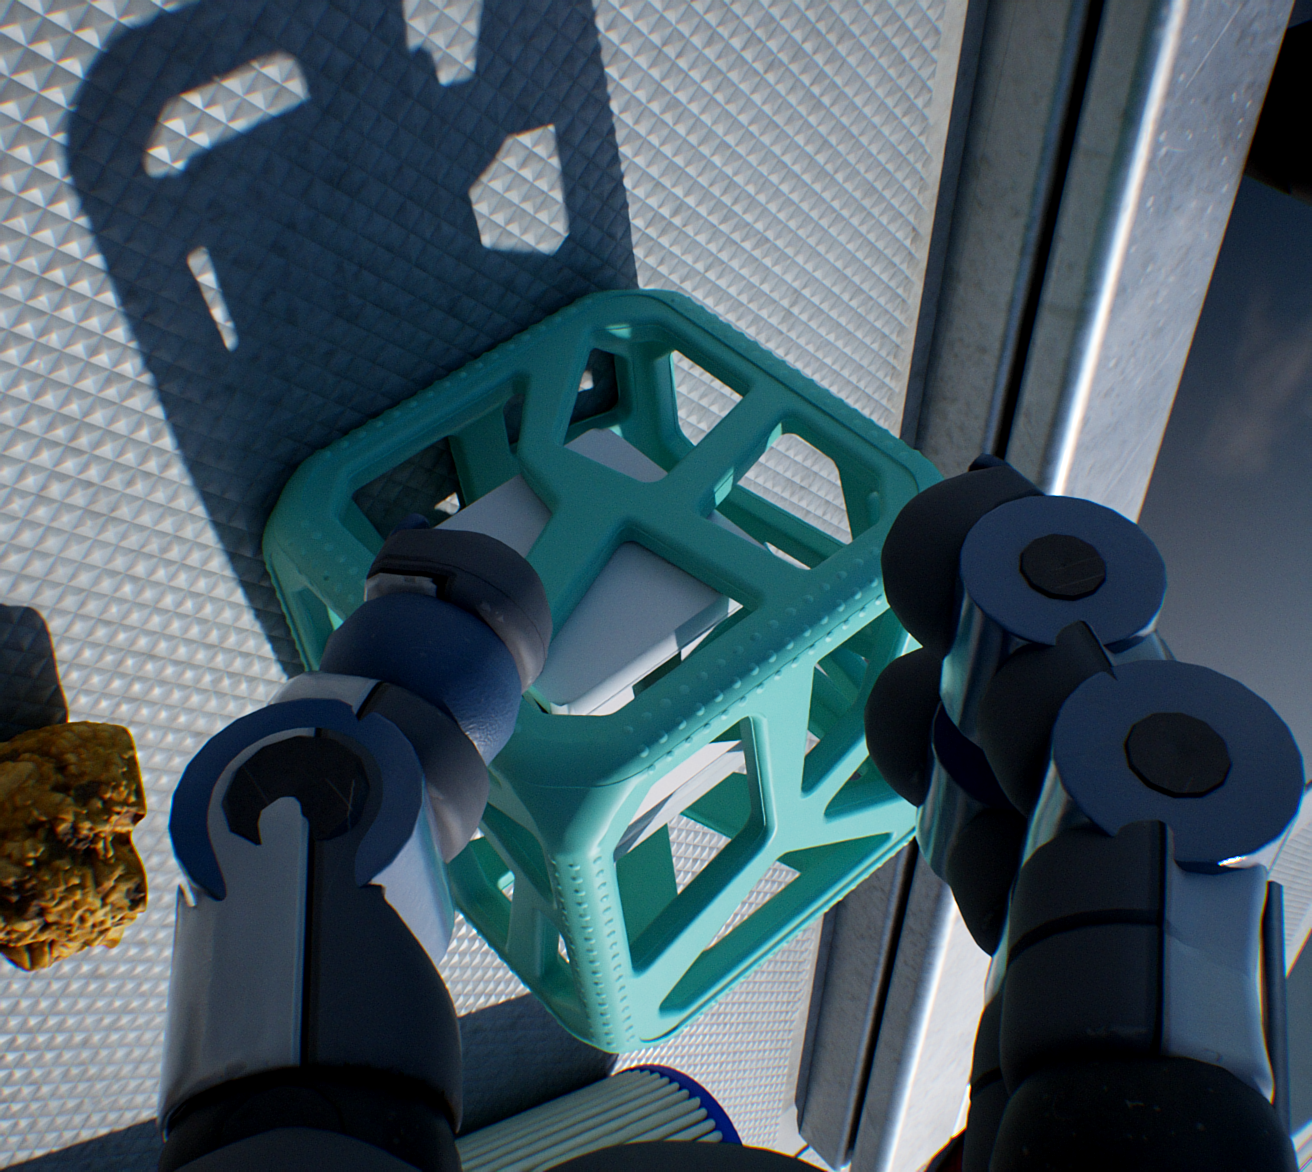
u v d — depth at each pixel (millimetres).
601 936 253
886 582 181
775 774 263
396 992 156
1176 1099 131
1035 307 375
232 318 254
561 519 262
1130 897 142
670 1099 477
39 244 225
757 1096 613
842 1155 655
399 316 277
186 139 231
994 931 185
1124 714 155
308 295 261
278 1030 150
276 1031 150
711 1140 471
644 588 260
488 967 421
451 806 177
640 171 296
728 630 245
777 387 280
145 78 222
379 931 159
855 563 251
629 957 265
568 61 270
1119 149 330
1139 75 319
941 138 354
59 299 232
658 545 261
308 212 252
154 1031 342
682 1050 539
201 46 225
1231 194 365
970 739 180
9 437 239
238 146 238
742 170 315
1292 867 1048
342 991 153
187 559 275
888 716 200
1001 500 176
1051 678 160
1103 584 167
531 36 262
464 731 184
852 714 280
